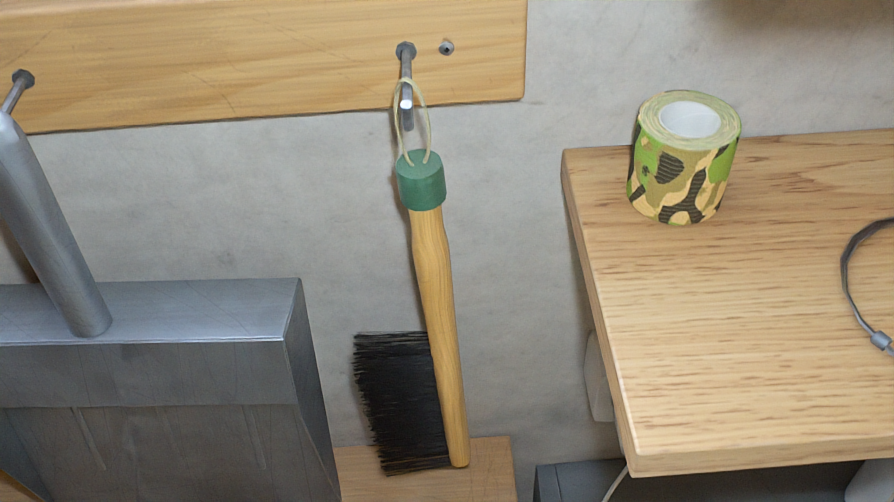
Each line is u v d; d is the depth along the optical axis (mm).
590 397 600
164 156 449
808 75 433
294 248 510
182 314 447
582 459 736
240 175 463
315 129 442
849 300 366
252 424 542
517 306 566
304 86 397
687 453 322
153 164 453
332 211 488
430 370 510
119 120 406
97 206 474
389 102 407
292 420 540
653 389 341
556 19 400
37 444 559
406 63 373
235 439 552
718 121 388
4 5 364
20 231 379
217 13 365
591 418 683
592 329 590
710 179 388
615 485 628
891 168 434
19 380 449
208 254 510
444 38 382
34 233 380
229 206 480
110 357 437
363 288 542
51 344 432
